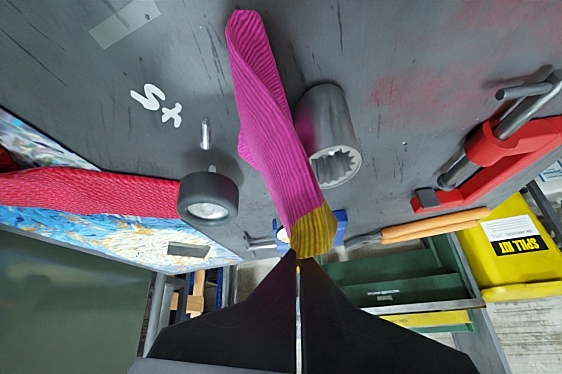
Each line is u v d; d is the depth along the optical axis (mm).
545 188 1636
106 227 310
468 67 144
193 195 167
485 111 176
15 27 111
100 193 228
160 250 409
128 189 225
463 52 135
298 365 2112
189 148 192
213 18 113
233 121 170
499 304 1767
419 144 205
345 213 308
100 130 169
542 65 146
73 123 162
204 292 2785
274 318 56
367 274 1867
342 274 1946
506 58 140
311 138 133
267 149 105
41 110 152
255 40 110
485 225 1444
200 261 489
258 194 264
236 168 219
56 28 113
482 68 145
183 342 50
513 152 186
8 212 263
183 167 213
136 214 273
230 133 180
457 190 271
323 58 133
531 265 1284
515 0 114
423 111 172
